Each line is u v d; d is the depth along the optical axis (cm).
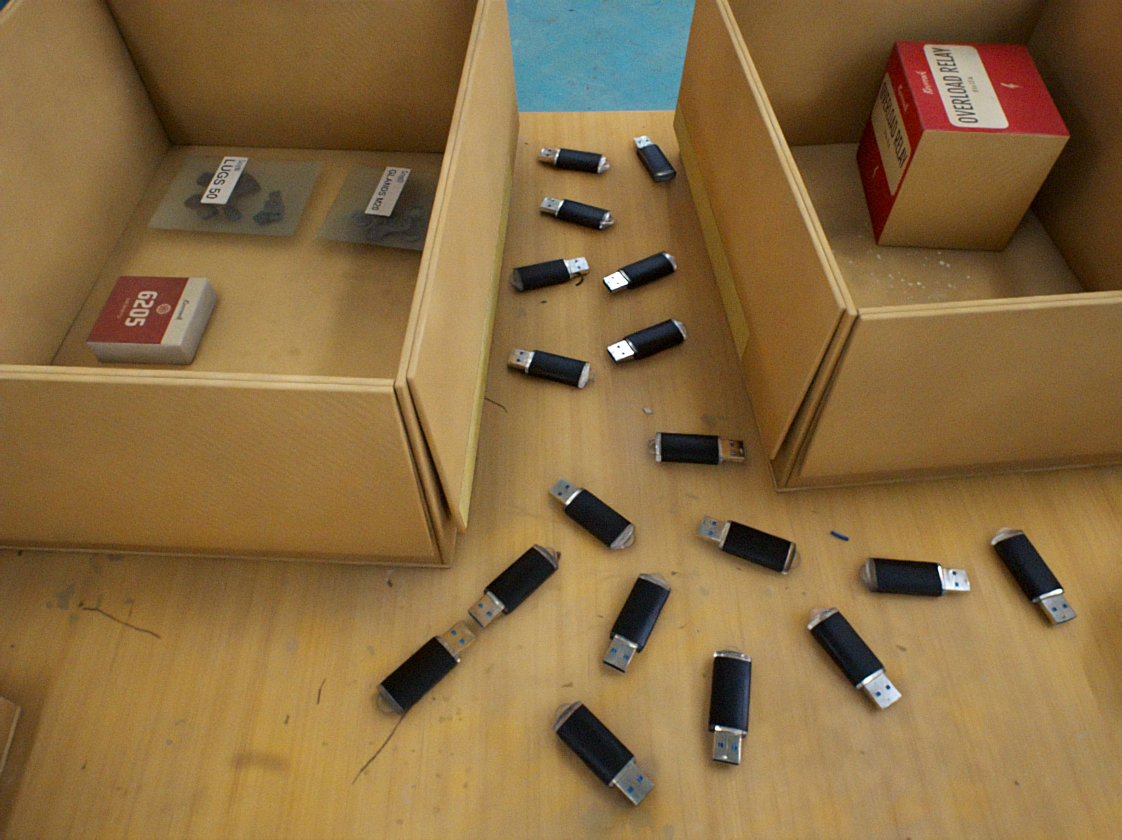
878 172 55.0
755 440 45.7
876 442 39.0
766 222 40.3
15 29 44.2
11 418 30.9
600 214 55.8
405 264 53.4
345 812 34.4
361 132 59.2
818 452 39.2
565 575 40.8
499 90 48.5
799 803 34.6
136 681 37.6
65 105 48.6
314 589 40.3
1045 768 35.5
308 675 37.8
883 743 36.1
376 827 34.0
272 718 36.6
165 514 36.0
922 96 49.3
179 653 38.4
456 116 38.4
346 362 48.5
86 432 31.4
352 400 29.1
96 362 48.4
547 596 40.2
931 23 54.1
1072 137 52.3
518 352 48.7
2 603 39.8
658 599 39.3
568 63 220.9
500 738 36.2
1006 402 37.5
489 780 35.1
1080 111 51.4
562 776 35.2
